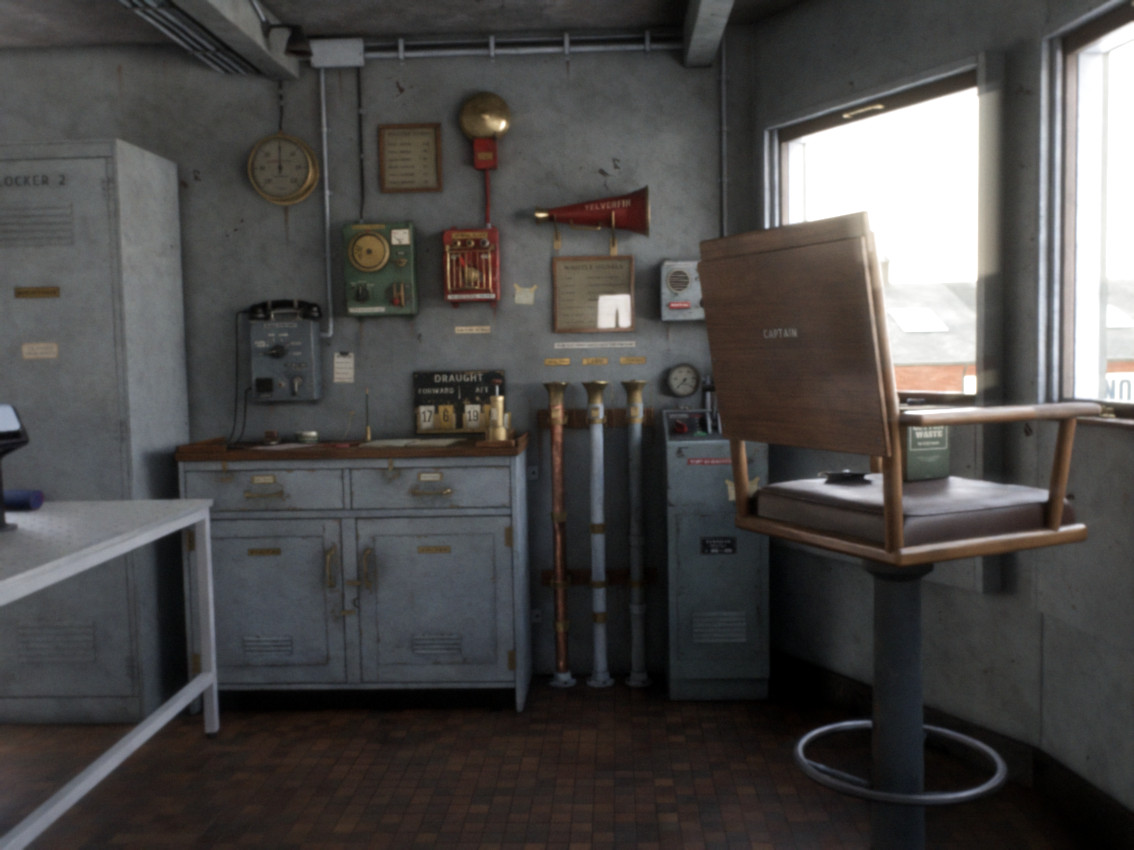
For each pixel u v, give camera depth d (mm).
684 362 3857
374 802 2850
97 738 3379
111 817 2790
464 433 3890
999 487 2061
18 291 3426
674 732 3327
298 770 3083
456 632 3526
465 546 3505
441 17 3617
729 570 3538
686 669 3571
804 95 3545
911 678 2097
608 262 3838
